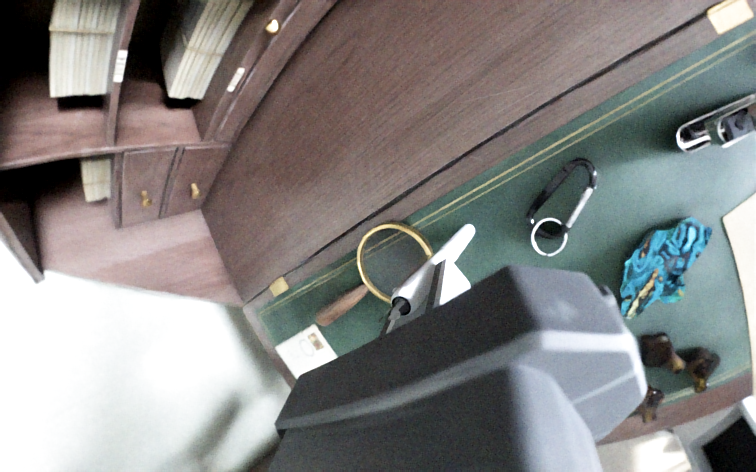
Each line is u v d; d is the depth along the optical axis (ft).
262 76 0.869
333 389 0.224
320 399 0.225
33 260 0.593
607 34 0.419
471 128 0.655
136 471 1.135
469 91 0.628
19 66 0.338
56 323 1.122
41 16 0.339
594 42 0.442
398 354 0.201
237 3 0.629
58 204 0.816
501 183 0.657
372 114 0.781
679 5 0.294
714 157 0.363
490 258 0.727
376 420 0.166
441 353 0.167
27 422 0.649
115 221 1.004
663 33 0.346
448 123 0.681
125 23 0.369
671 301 0.477
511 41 0.537
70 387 1.041
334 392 0.219
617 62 0.449
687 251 0.435
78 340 1.228
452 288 0.355
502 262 0.712
